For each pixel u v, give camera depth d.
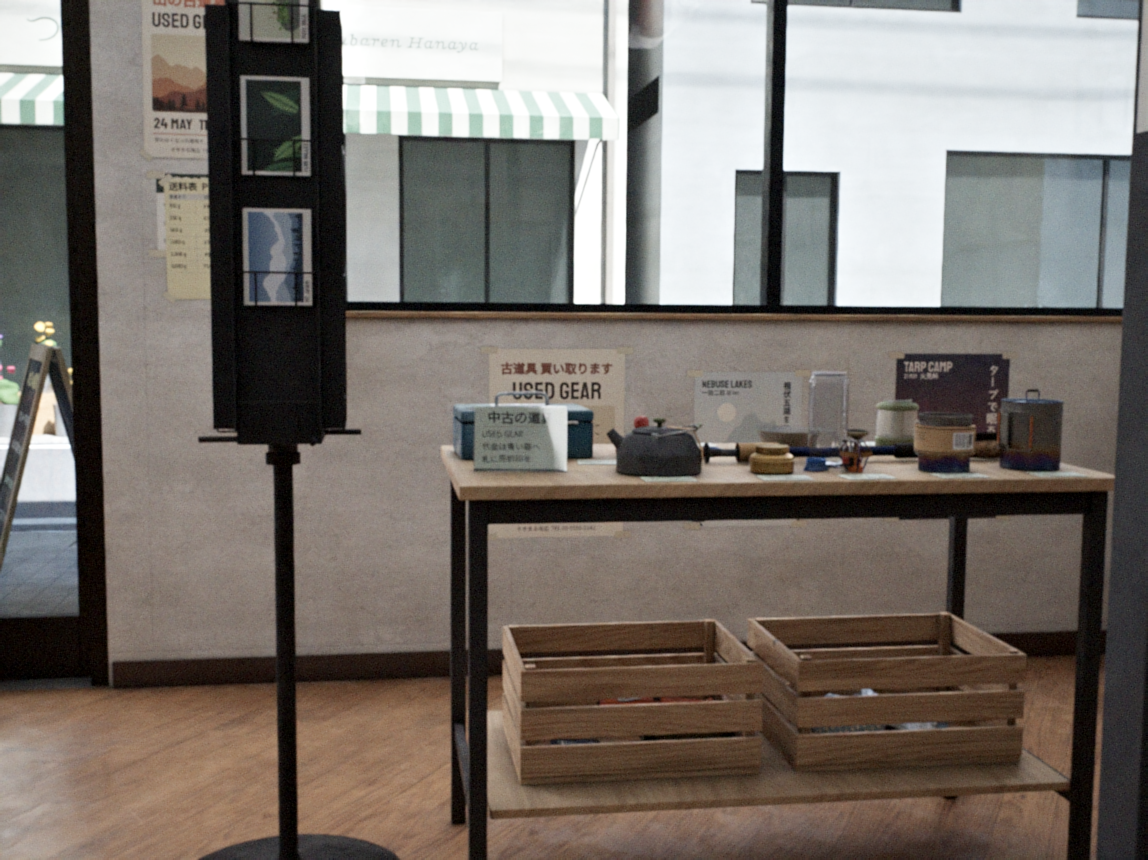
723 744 2.130
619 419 3.451
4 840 2.379
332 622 3.391
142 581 3.307
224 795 2.604
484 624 1.938
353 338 3.326
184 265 3.243
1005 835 2.439
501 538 3.436
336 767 2.765
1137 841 1.019
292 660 2.148
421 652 3.427
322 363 2.053
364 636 3.407
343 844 2.333
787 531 3.554
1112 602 1.050
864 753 2.169
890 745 2.175
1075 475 2.062
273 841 2.346
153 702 3.204
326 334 2.050
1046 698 3.299
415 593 3.416
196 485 3.303
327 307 2.046
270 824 2.461
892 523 3.598
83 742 2.910
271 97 1.993
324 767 2.765
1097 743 2.961
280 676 2.145
